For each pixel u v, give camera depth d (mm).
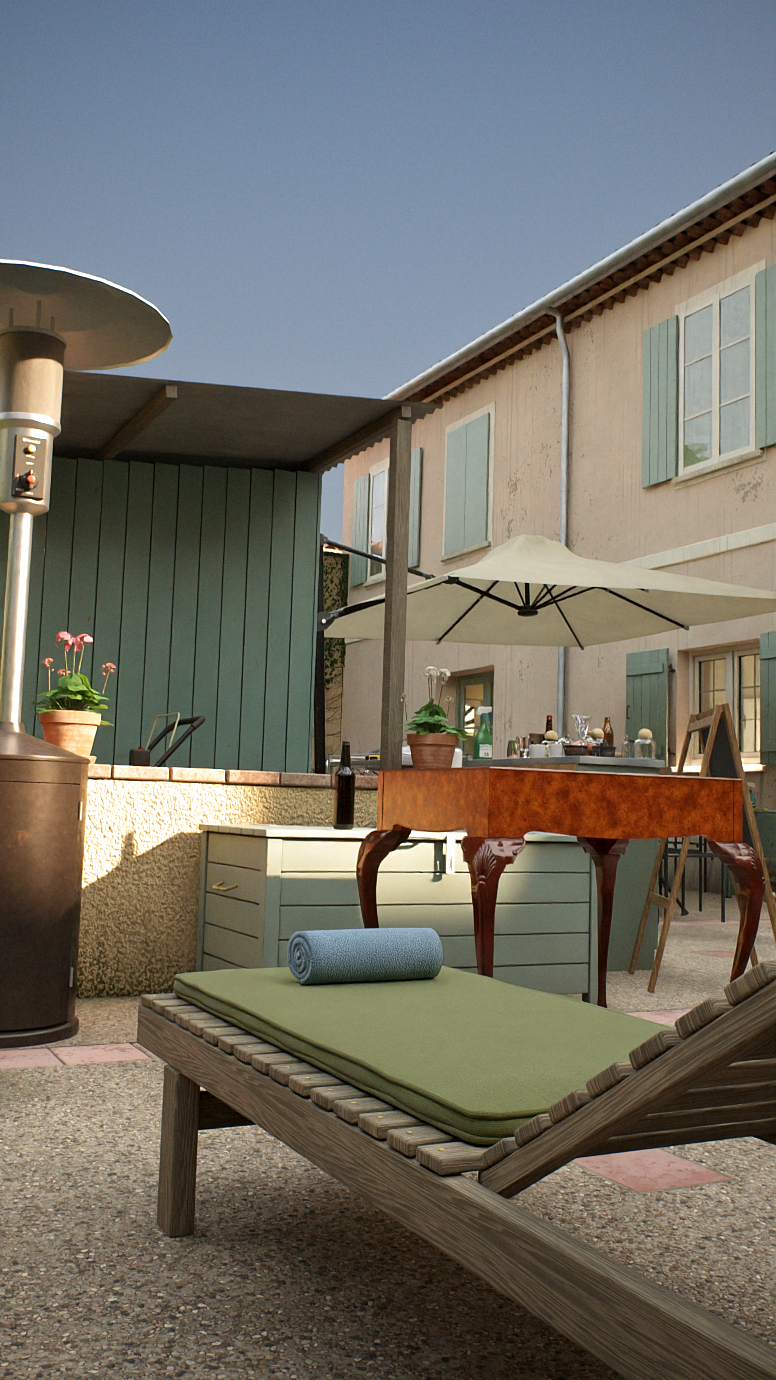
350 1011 1712
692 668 11408
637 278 12204
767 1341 1552
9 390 3507
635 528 12097
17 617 3498
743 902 3064
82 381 4661
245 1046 1674
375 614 10332
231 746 5779
